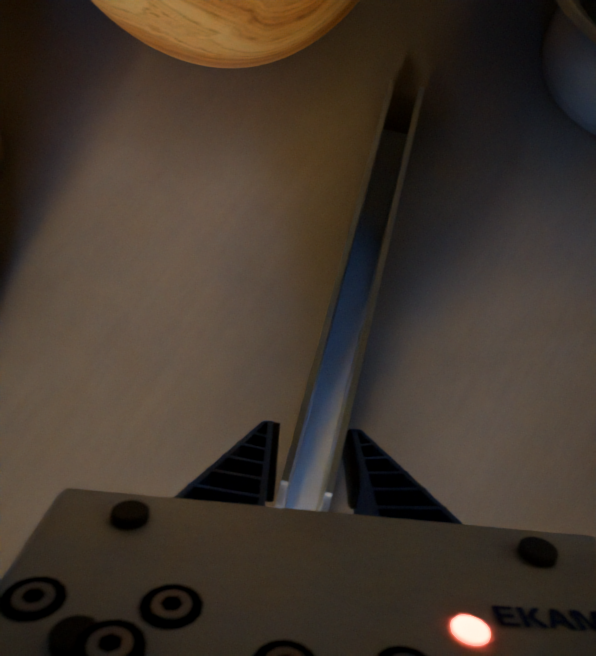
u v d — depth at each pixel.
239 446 0.170
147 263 0.240
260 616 0.085
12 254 0.241
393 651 0.081
